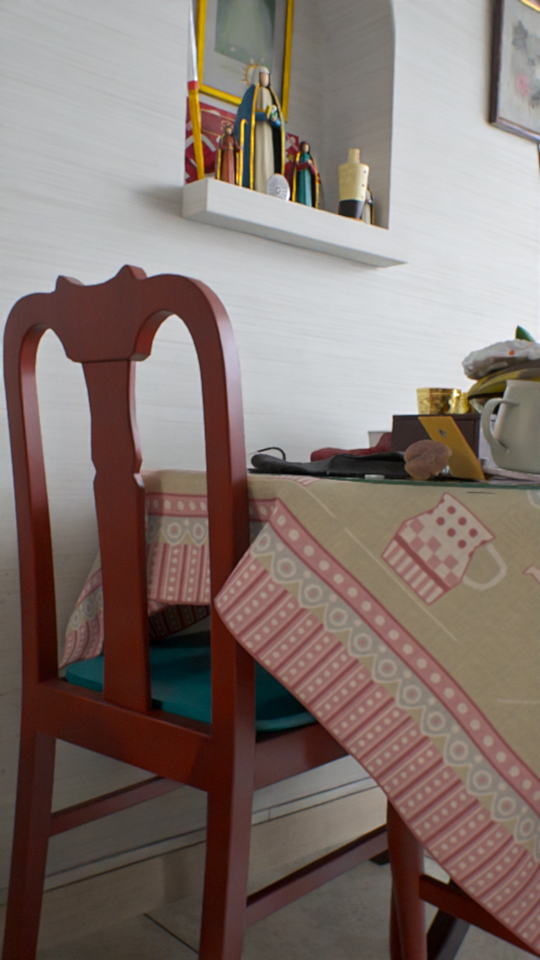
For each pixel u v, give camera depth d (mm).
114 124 1447
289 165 1951
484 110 2088
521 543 903
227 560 994
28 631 1243
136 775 1523
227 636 1004
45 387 1385
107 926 1485
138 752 1105
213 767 1025
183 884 1585
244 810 1023
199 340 979
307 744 1109
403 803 913
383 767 921
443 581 911
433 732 907
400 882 1137
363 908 1574
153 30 1488
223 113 1837
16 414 1210
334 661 923
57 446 1402
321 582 923
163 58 1503
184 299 983
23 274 1354
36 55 1354
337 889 1641
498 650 901
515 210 2185
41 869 1253
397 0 1877
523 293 2221
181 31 1525
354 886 1655
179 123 1529
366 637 920
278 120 1749
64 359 1404
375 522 917
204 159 1794
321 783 1818
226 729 1012
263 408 1678
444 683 908
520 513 902
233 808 1008
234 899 1016
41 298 1139
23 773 1249
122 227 1464
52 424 1395
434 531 909
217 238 1592
